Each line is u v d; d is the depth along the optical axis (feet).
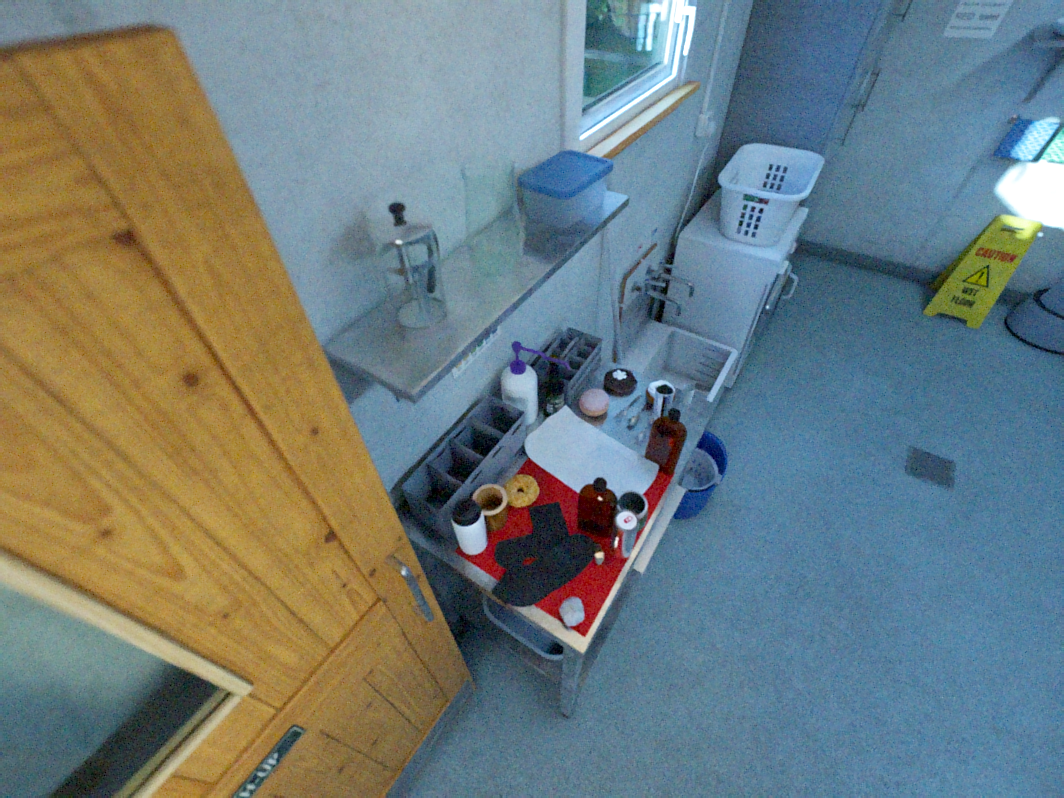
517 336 4.921
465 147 3.249
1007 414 8.647
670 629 6.394
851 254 11.761
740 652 6.184
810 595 6.633
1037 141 8.859
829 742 5.550
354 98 2.447
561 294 5.411
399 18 2.486
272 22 2.020
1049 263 9.966
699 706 5.805
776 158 7.924
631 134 4.898
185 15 1.787
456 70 2.928
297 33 2.114
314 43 2.187
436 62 2.782
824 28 6.827
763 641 6.263
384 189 2.824
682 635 6.340
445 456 4.364
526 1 3.199
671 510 4.631
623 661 6.155
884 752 5.488
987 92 8.960
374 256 2.958
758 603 6.582
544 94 3.747
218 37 1.889
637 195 6.174
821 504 7.551
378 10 2.378
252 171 2.173
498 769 5.459
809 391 9.141
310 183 2.426
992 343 9.881
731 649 6.210
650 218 6.929
